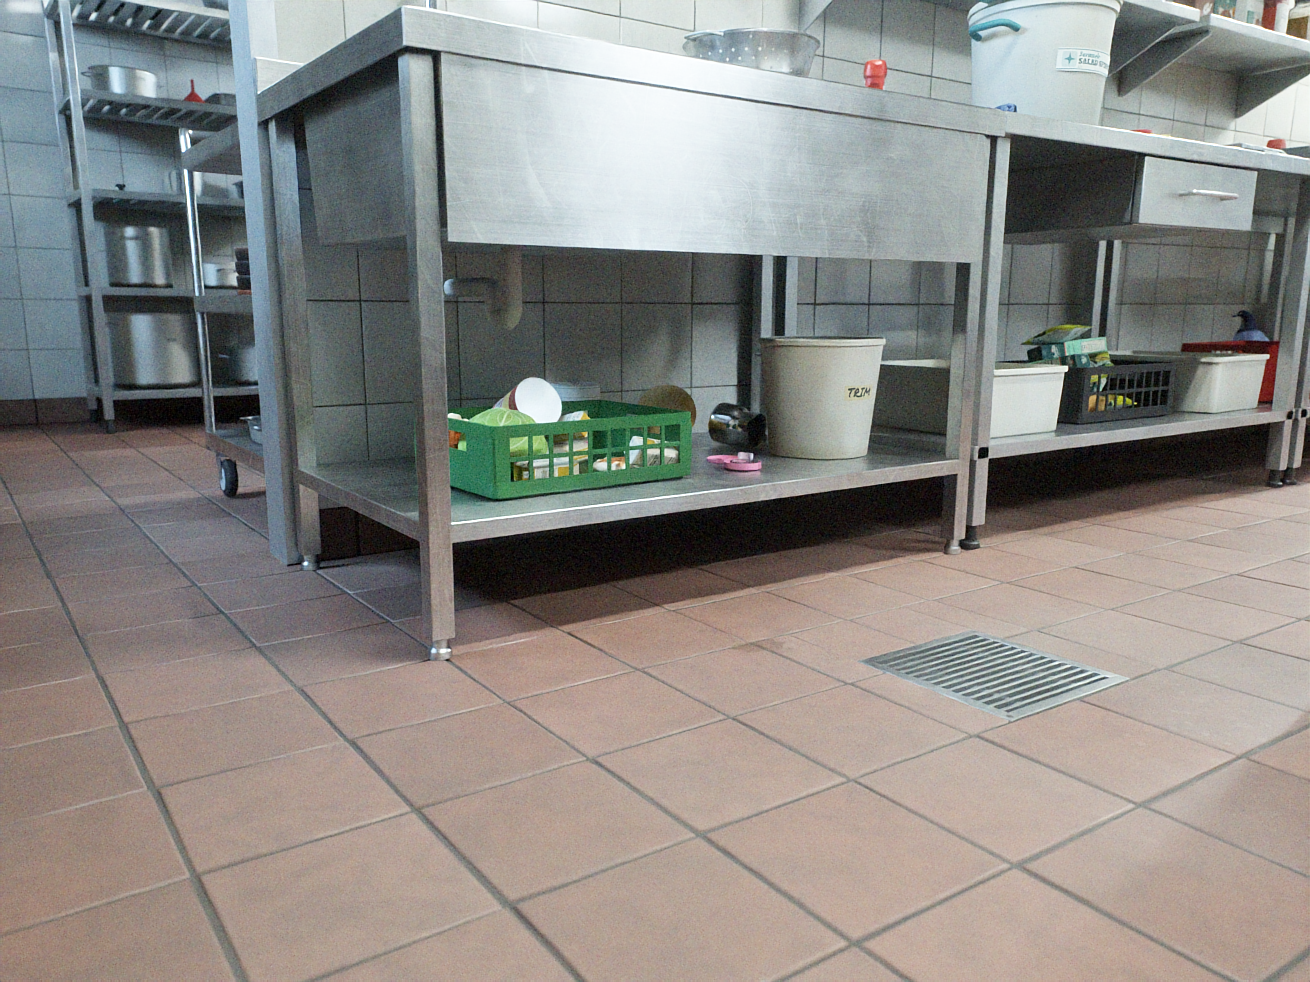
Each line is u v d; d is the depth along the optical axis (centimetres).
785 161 167.7
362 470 190.6
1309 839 100.0
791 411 205.7
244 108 190.1
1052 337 267.2
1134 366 258.4
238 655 149.6
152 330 413.0
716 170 160.0
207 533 229.4
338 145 164.4
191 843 98.0
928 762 115.2
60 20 413.2
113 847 97.3
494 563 202.9
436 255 137.6
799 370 202.4
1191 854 96.8
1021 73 223.1
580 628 162.8
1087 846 97.9
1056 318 330.9
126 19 415.5
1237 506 264.1
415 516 149.2
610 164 149.0
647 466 177.3
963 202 194.0
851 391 203.1
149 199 398.3
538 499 162.7
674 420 179.0
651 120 151.9
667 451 179.9
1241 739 122.5
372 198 156.0
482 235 139.2
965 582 190.8
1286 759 117.3
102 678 141.1
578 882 90.9
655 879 91.4
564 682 139.0
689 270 244.8
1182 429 256.9
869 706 131.0
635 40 227.1
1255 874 93.6
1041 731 123.8
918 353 295.9
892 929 84.7
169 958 80.9
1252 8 328.6
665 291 241.7
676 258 242.1
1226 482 300.2
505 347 219.9
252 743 119.9
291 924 85.2
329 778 110.9
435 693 134.9
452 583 146.2
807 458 206.7
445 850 96.4
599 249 182.7
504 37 136.3
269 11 183.8
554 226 145.3
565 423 165.4
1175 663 148.7
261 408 203.6
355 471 189.4
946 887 90.7
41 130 417.5
